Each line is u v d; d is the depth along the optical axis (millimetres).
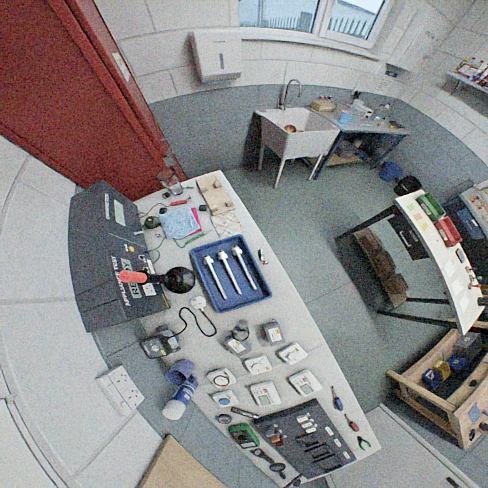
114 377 258
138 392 281
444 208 1418
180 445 220
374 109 968
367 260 1554
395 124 1072
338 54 531
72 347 231
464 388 504
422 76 632
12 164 184
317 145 1137
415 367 1021
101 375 242
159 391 368
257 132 1332
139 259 488
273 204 1698
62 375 166
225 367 489
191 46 378
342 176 1872
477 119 553
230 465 263
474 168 846
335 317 1389
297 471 301
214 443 323
